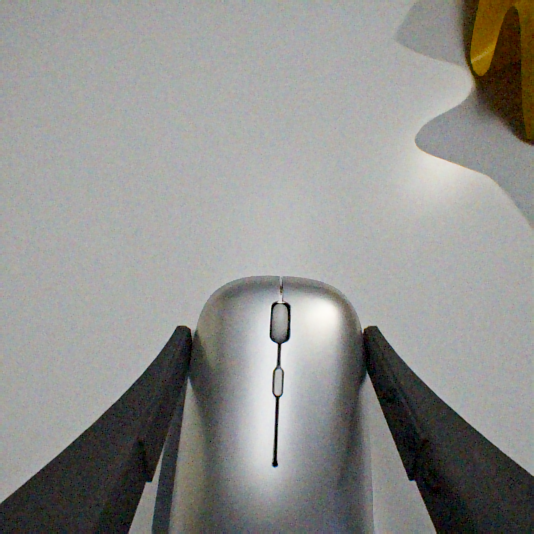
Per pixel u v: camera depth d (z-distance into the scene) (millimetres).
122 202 139
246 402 93
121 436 68
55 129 150
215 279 129
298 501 84
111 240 134
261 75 160
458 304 126
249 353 98
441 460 64
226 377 96
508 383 118
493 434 113
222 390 95
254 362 97
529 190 141
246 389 94
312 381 95
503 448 111
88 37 166
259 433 89
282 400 92
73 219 136
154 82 158
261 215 137
